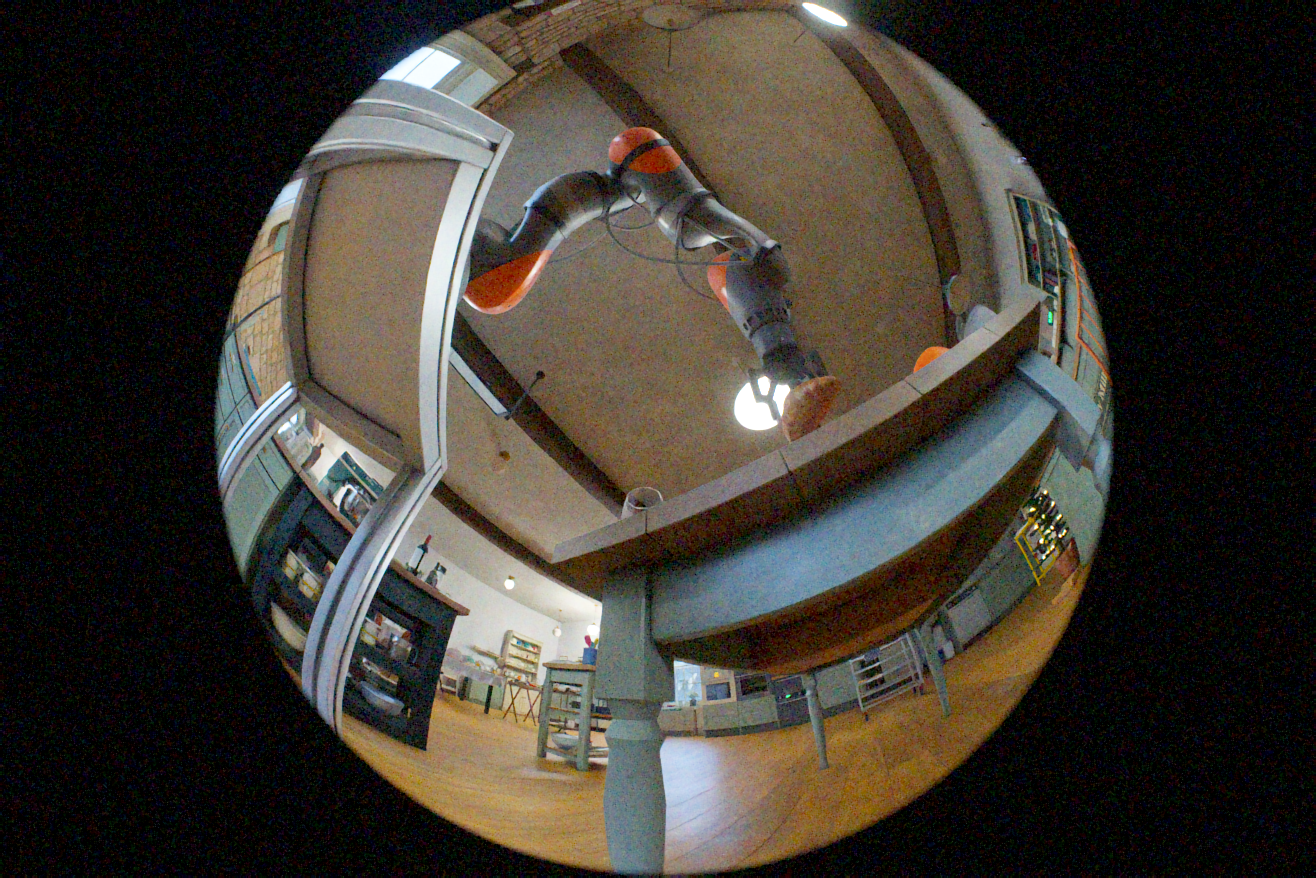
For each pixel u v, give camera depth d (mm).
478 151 115
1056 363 410
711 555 341
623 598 341
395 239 156
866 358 2453
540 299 2135
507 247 441
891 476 265
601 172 1571
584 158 1487
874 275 1967
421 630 1044
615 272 2050
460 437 2922
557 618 6404
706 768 1034
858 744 686
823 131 1245
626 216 1795
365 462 3203
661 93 1157
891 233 1703
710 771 950
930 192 1221
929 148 995
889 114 862
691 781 778
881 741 558
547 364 2475
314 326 177
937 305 2031
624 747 174
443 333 222
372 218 133
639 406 2751
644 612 312
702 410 2789
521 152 1376
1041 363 142
